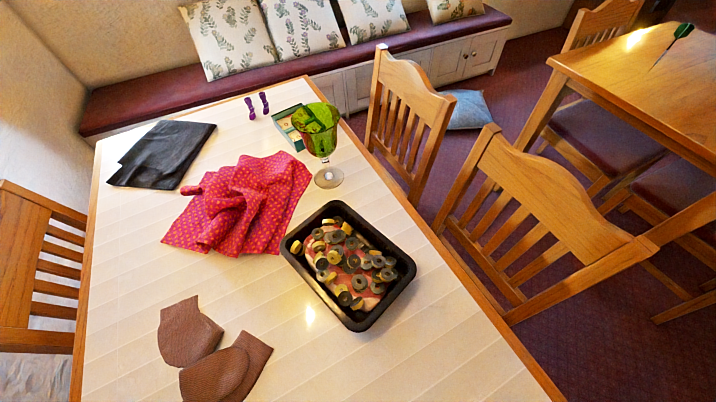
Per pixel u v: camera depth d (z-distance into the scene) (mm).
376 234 498
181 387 386
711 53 905
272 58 1537
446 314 450
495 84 2120
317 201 601
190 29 1431
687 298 942
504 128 1809
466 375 398
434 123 702
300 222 571
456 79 2138
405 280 445
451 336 430
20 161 996
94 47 1419
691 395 930
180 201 619
